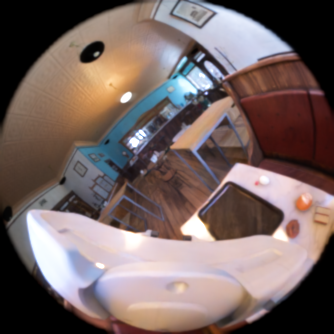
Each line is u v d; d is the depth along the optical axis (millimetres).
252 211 376
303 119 183
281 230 207
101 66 1474
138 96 6011
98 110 3486
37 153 1385
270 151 616
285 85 174
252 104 461
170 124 4994
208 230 465
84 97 2059
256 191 422
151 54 2386
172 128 5072
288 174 456
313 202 117
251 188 457
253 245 50
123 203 3587
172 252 53
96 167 4145
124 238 61
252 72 292
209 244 66
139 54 2010
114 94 3484
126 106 5909
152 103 6860
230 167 1636
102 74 1824
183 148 924
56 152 2476
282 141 440
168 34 1437
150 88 6270
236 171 613
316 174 216
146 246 57
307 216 123
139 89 5052
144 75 3832
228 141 1338
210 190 1600
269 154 700
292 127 295
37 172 1669
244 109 558
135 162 4887
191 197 1892
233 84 482
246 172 544
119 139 6858
